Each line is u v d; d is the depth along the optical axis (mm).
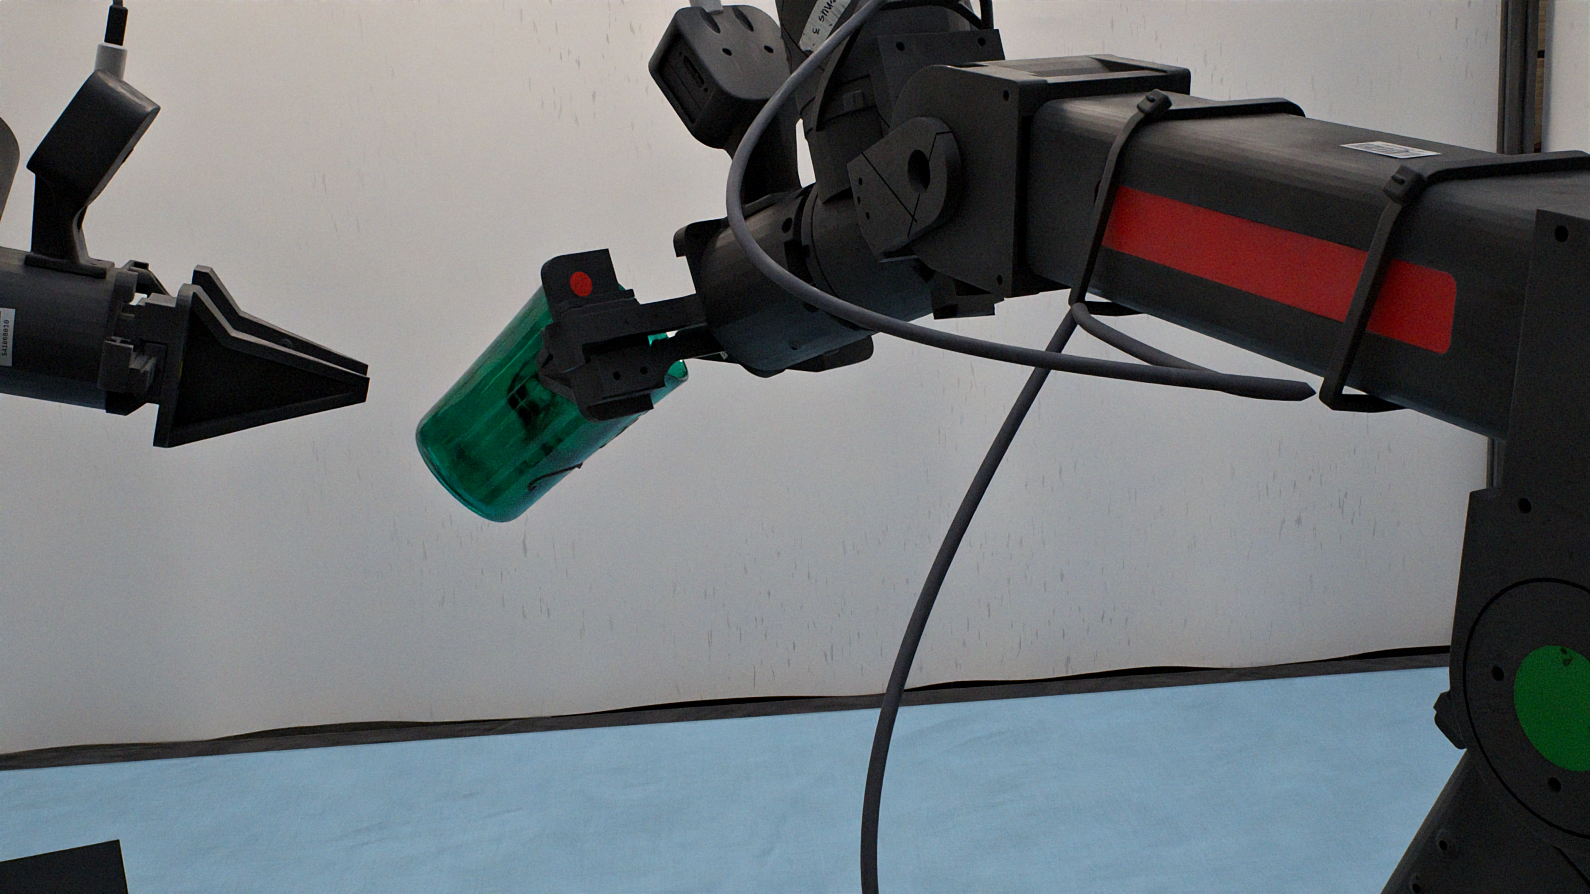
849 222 585
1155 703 1341
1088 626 1405
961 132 510
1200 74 1312
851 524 1364
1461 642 351
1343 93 1326
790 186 640
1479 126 1341
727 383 1346
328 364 720
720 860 1124
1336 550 1399
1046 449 1369
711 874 1106
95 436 1328
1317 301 398
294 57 1279
